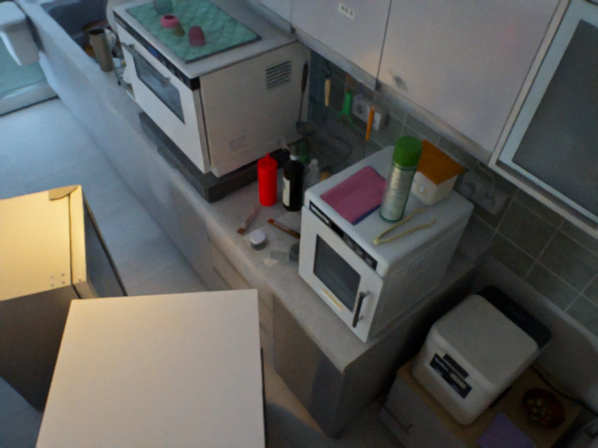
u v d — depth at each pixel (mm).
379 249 1193
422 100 1200
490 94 1037
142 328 1491
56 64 2984
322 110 2154
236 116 1658
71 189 1864
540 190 1063
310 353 1679
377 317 1382
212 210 1826
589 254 1414
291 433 2131
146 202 2740
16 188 3052
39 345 1783
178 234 2466
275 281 1624
